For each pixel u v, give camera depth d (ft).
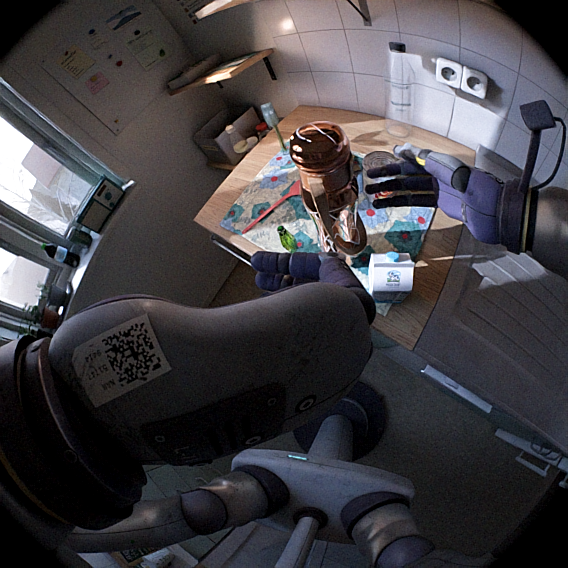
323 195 0.654
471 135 1.082
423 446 2.659
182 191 3.179
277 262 0.446
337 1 0.593
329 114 1.870
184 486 2.098
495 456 1.788
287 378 0.176
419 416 2.920
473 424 2.377
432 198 0.685
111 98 1.446
